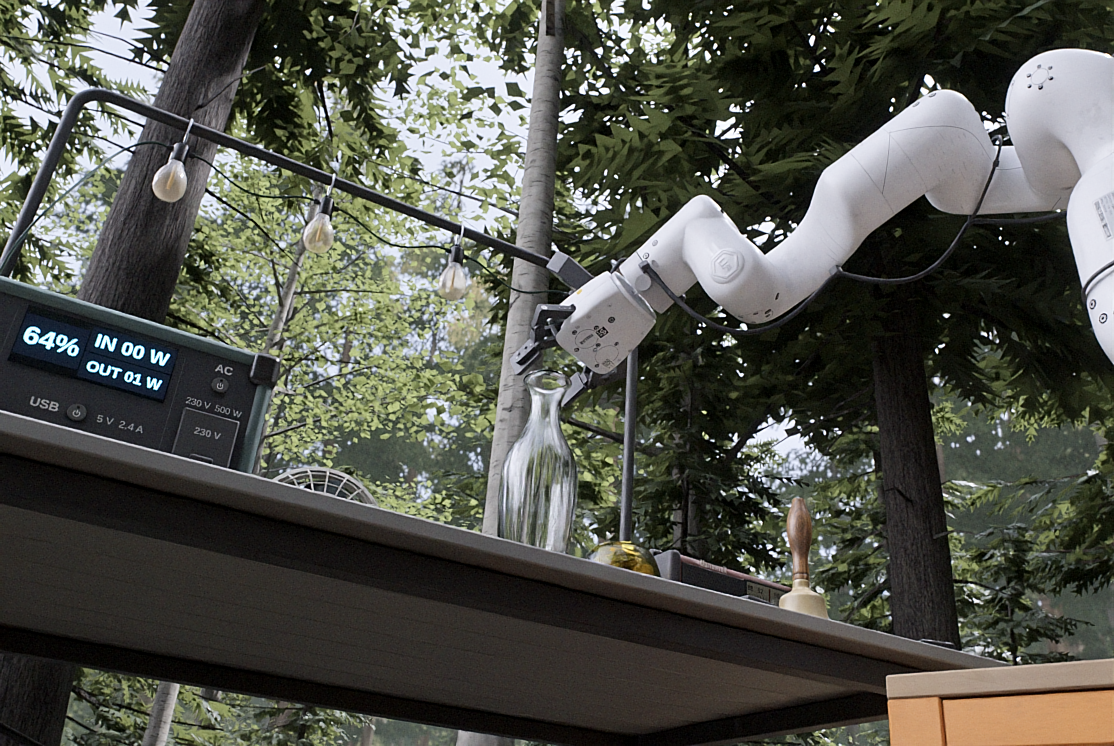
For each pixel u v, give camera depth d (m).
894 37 6.588
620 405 8.071
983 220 1.013
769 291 1.041
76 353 0.806
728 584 1.022
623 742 1.313
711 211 1.050
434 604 0.783
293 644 0.964
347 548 0.636
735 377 7.769
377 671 1.055
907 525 5.648
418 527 0.636
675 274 1.071
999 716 0.561
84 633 1.004
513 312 4.437
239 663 1.079
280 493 0.598
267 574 0.743
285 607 0.832
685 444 5.910
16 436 0.536
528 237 4.643
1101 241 0.707
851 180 0.971
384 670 1.046
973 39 5.554
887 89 6.581
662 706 1.114
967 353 7.121
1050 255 6.539
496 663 0.969
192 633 0.958
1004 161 0.994
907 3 5.247
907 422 5.941
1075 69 0.832
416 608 0.799
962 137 0.937
